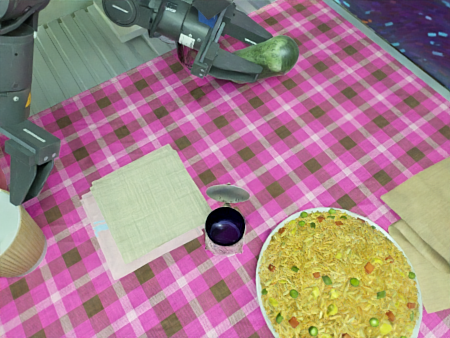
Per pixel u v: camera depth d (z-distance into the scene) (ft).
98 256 1.662
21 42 1.053
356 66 2.214
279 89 2.137
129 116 2.063
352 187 1.806
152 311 1.538
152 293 1.574
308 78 2.175
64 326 1.516
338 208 1.752
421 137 1.945
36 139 1.141
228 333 1.488
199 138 1.976
